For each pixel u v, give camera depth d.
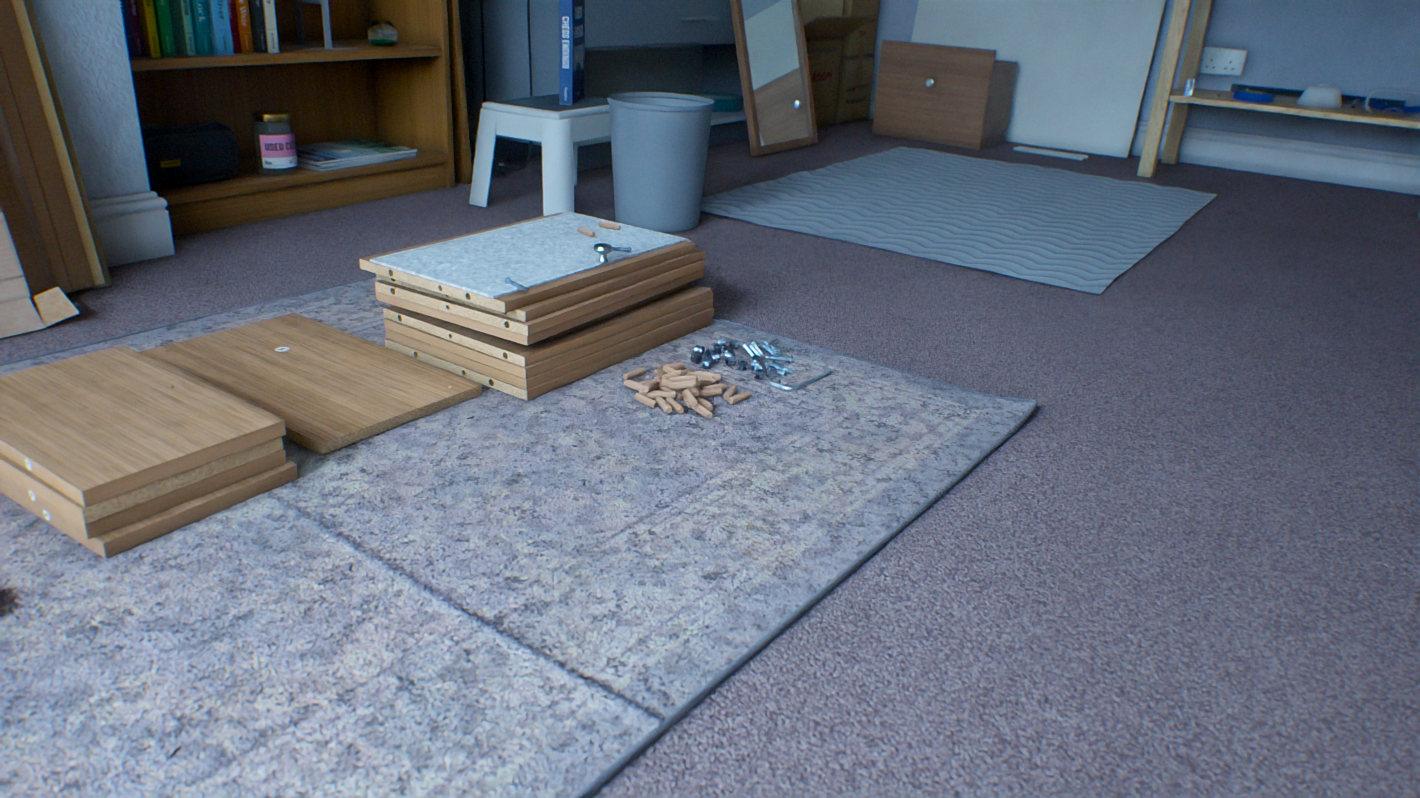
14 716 0.774
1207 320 1.893
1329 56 3.302
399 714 0.799
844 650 0.915
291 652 0.861
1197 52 3.421
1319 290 2.129
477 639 0.890
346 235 2.127
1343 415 1.495
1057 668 0.907
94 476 0.974
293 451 1.201
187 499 1.044
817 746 0.800
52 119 1.649
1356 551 1.128
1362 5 3.214
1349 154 3.335
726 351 1.545
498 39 2.758
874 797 0.754
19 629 0.870
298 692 0.816
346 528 1.049
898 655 0.913
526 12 2.674
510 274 1.429
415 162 2.492
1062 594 1.018
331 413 1.266
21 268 1.536
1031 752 0.807
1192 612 1.000
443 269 1.435
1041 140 3.798
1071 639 0.949
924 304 1.892
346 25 2.535
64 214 1.667
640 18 2.849
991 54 3.520
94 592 0.924
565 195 2.323
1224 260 2.325
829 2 3.896
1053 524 1.149
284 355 1.434
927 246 2.289
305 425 1.230
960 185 2.985
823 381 1.492
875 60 4.187
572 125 2.310
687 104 2.368
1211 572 1.071
